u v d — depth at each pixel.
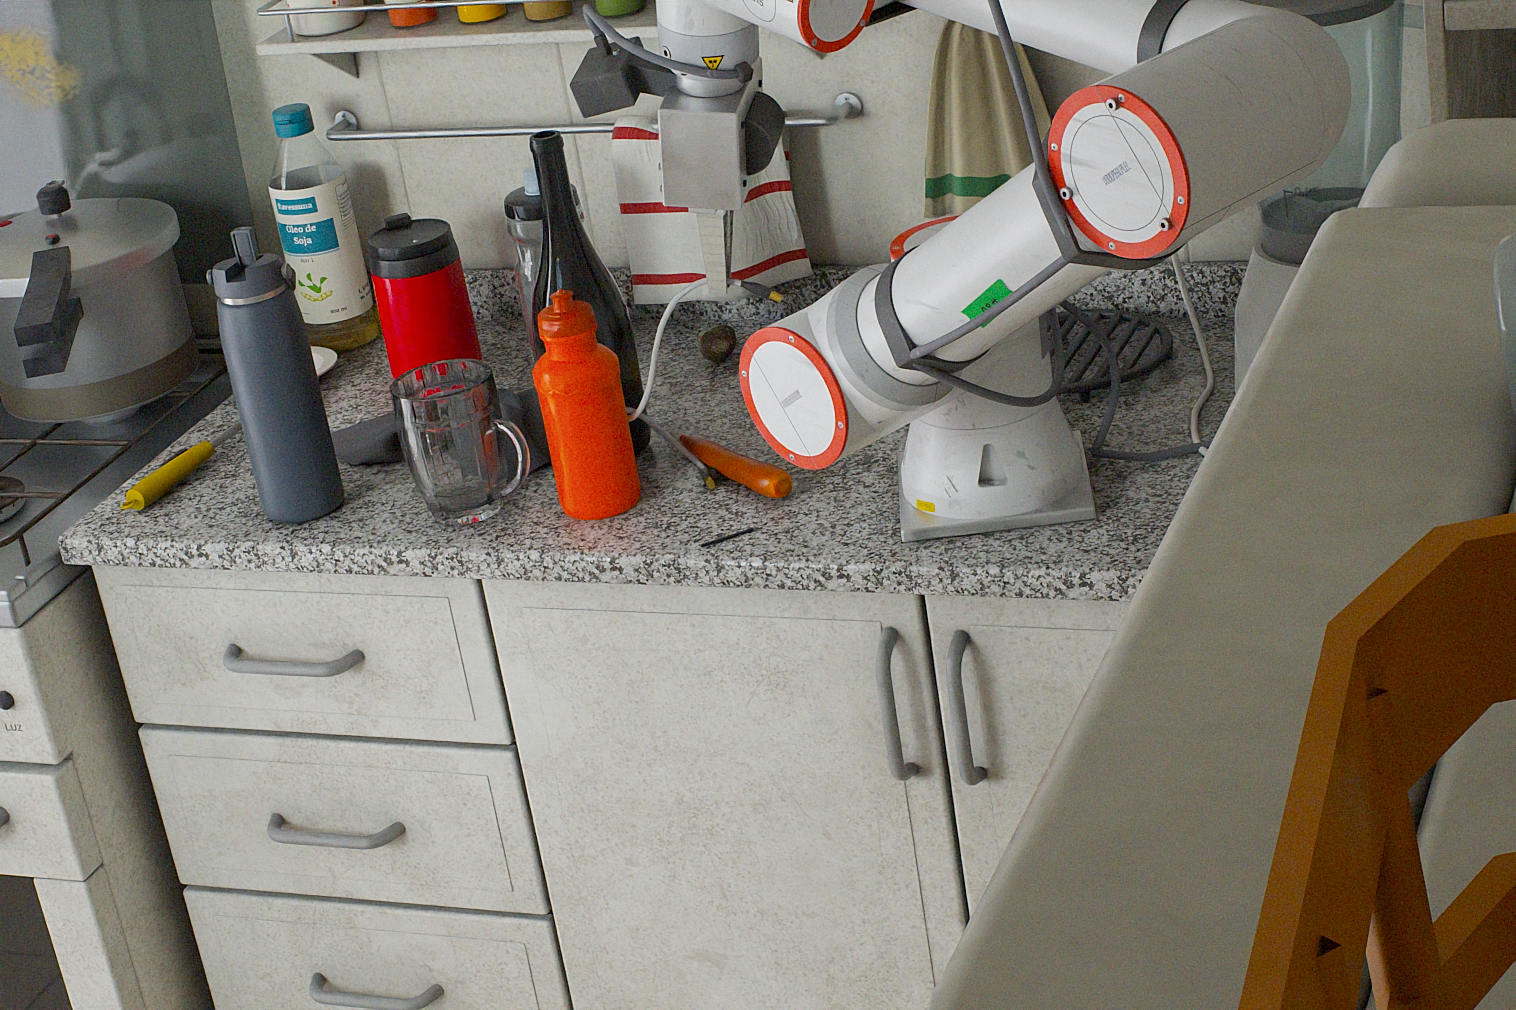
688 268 2.717
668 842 2.486
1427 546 0.195
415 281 2.685
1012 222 1.925
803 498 2.384
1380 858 0.182
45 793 2.593
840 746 2.374
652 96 2.732
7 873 2.659
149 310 2.769
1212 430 2.385
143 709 2.637
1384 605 0.188
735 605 2.348
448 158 2.844
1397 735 0.189
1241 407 0.440
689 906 2.510
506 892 2.581
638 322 2.819
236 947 2.734
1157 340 2.579
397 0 2.690
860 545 2.286
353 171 2.890
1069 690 2.269
